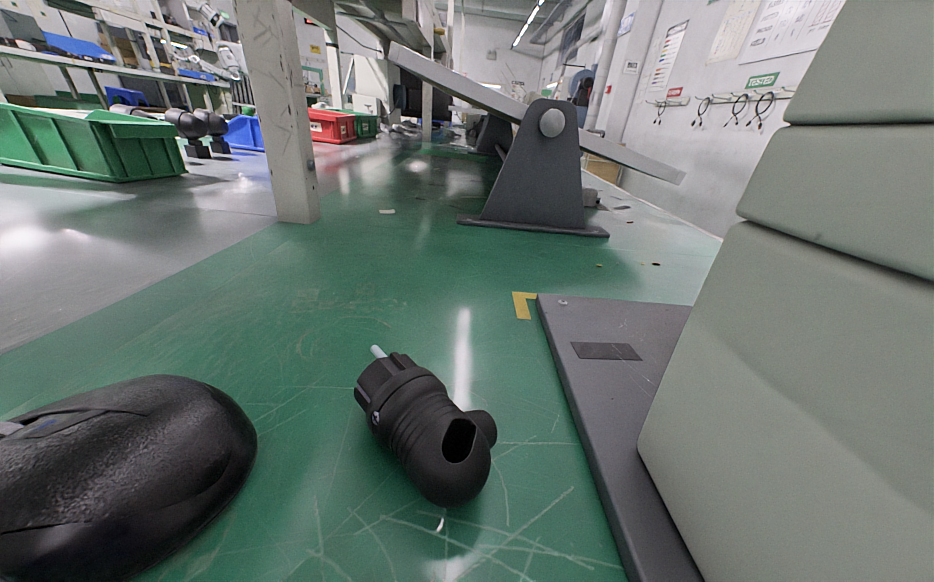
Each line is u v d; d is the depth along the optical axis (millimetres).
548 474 174
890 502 83
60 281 290
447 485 139
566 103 482
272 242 396
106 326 245
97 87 5111
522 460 179
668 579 132
